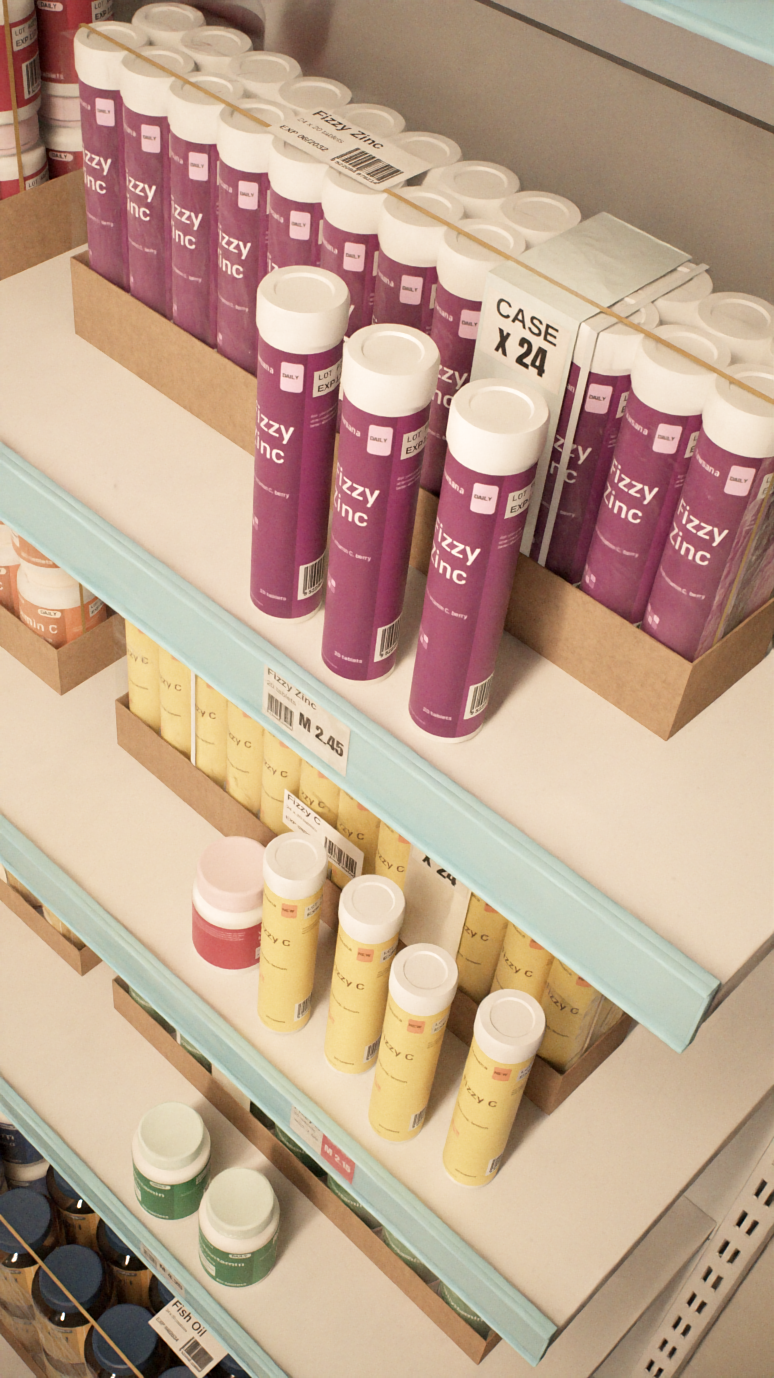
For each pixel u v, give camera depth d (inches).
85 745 37.70
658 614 21.58
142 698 35.81
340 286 20.09
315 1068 32.03
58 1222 51.18
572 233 21.30
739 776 22.27
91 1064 45.97
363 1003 29.76
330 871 34.12
